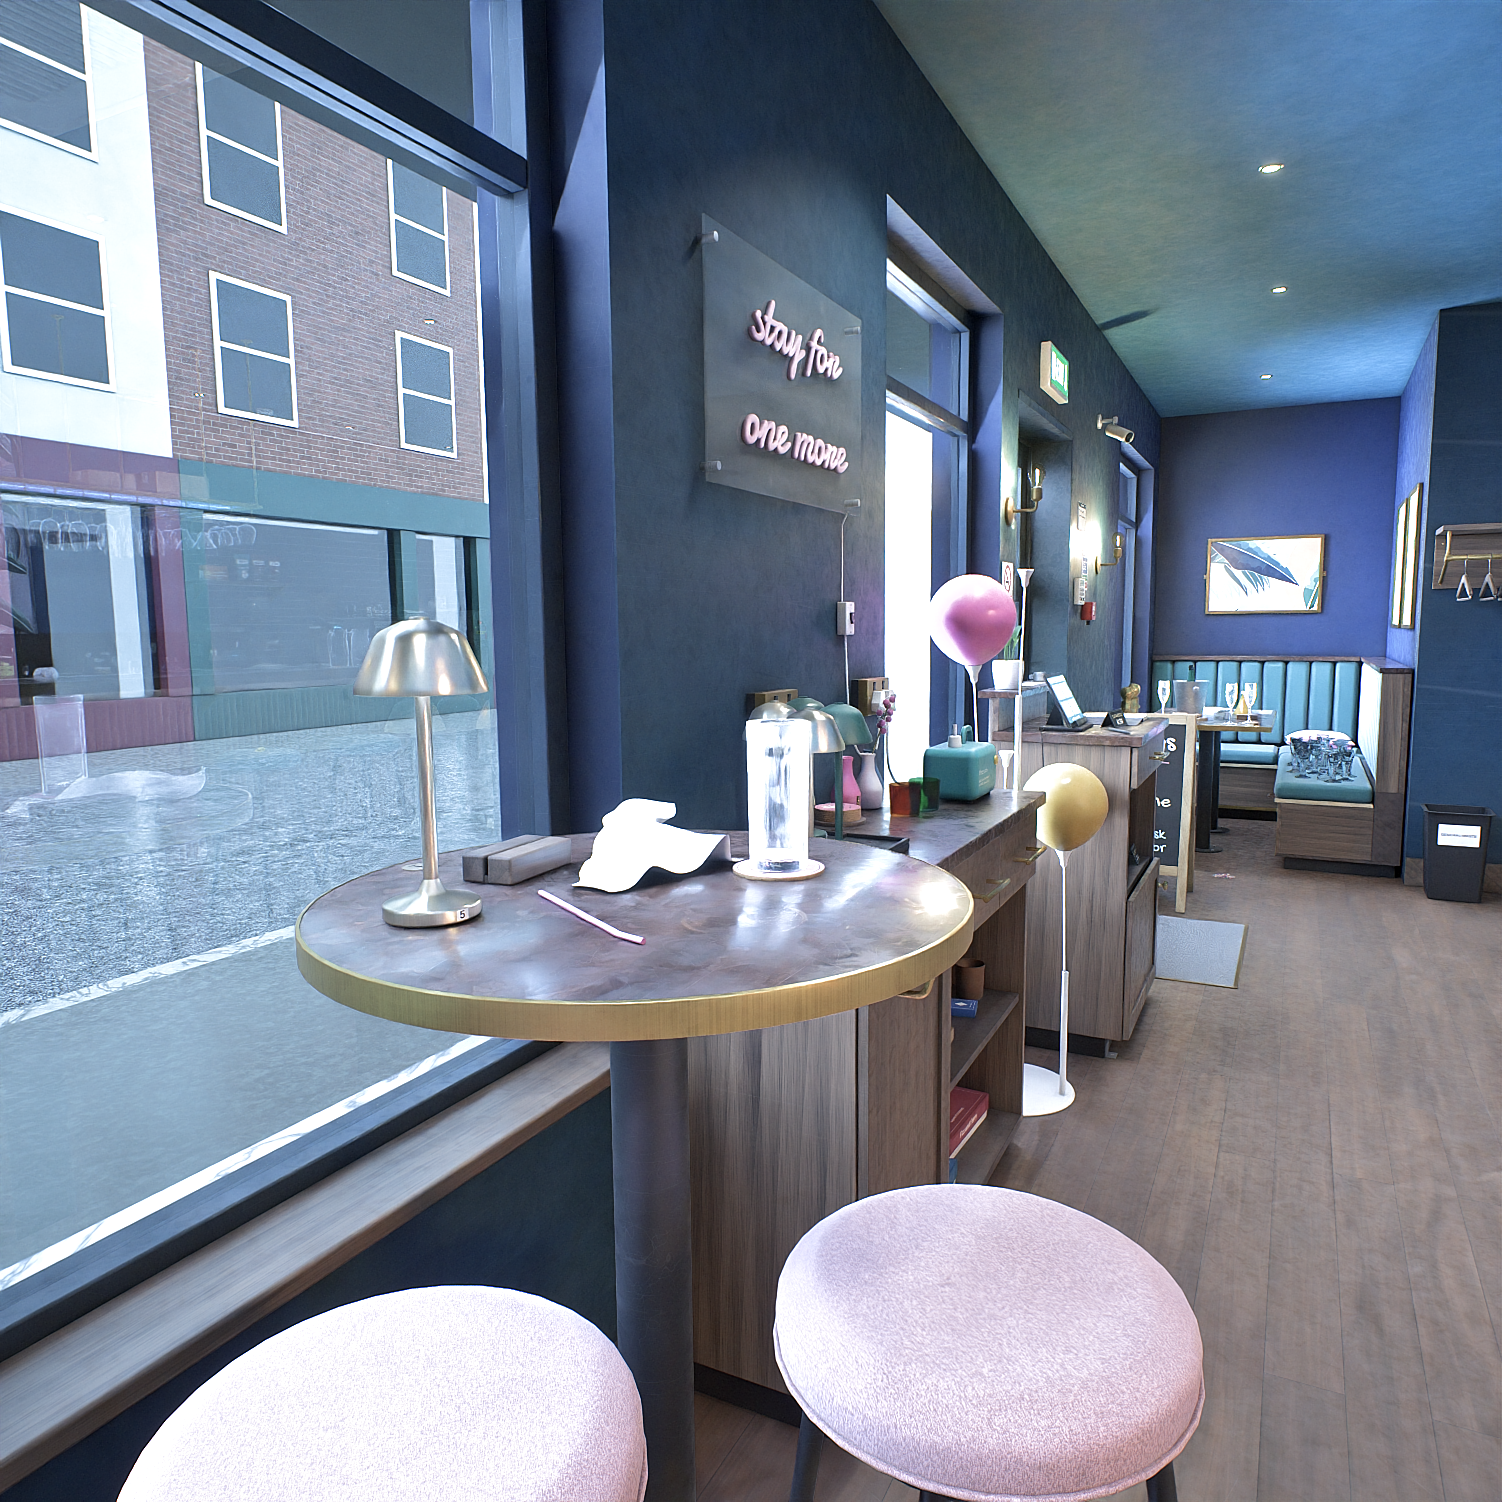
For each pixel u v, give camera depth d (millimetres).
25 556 1010
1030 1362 785
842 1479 1632
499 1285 1475
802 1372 824
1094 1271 895
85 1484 967
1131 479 7280
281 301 1247
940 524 3529
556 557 1679
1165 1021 3495
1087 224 3864
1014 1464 730
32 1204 1042
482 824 1597
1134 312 4964
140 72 1088
